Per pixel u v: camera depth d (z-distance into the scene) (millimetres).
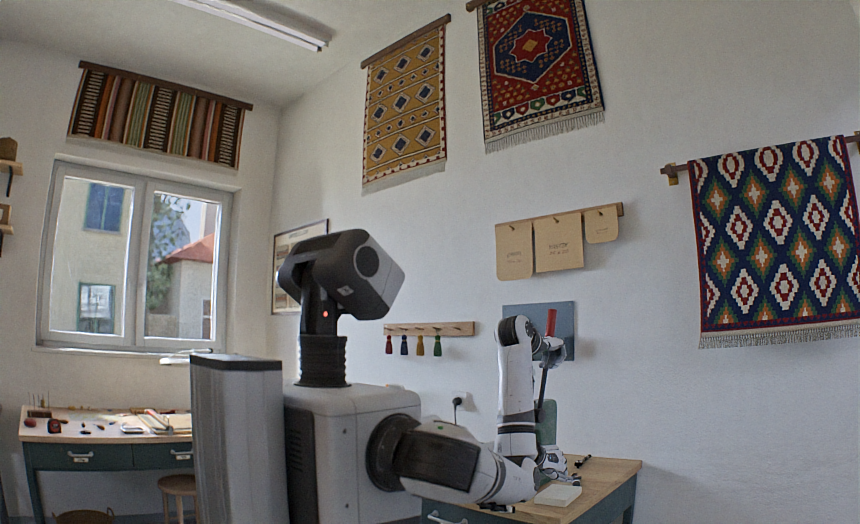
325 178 2932
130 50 2434
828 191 1038
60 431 1610
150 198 2838
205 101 3045
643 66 1578
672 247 1472
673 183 1482
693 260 1415
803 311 1076
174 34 2369
